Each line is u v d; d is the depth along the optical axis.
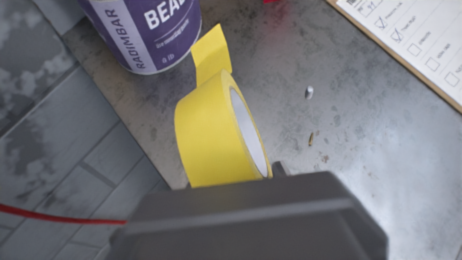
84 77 0.578
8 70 0.457
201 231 0.088
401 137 0.337
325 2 0.441
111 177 0.828
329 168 0.330
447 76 0.361
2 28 0.420
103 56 0.441
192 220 0.092
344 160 0.333
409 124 0.343
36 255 0.739
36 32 0.461
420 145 0.331
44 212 0.683
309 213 0.089
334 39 0.409
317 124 0.355
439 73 0.364
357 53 0.395
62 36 0.470
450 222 0.293
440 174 0.315
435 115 0.345
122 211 0.979
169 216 0.095
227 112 0.140
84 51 0.449
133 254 0.082
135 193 0.987
